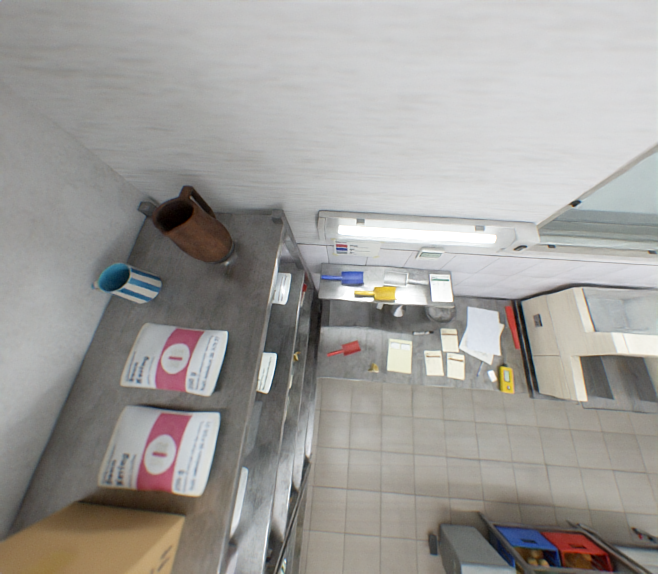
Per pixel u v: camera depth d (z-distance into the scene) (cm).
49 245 48.3
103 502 46.0
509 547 141.2
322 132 46.1
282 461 108.0
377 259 102.7
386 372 129.8
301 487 139.7
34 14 32.0
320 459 186.2
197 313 59.3
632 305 117.9
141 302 59.6
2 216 41.6
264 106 41.9
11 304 43.4
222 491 46.6
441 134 44.7
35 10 31.6
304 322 130.5
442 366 130.9
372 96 39.1
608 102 37.5
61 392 52.0
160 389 53.1
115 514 43.6
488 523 161.5
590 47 31.3
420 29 30.8
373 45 32.7
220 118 44.7
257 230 67.8
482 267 103.2
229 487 46.9
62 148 49.4
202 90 40.0
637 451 188.2
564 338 111.6
